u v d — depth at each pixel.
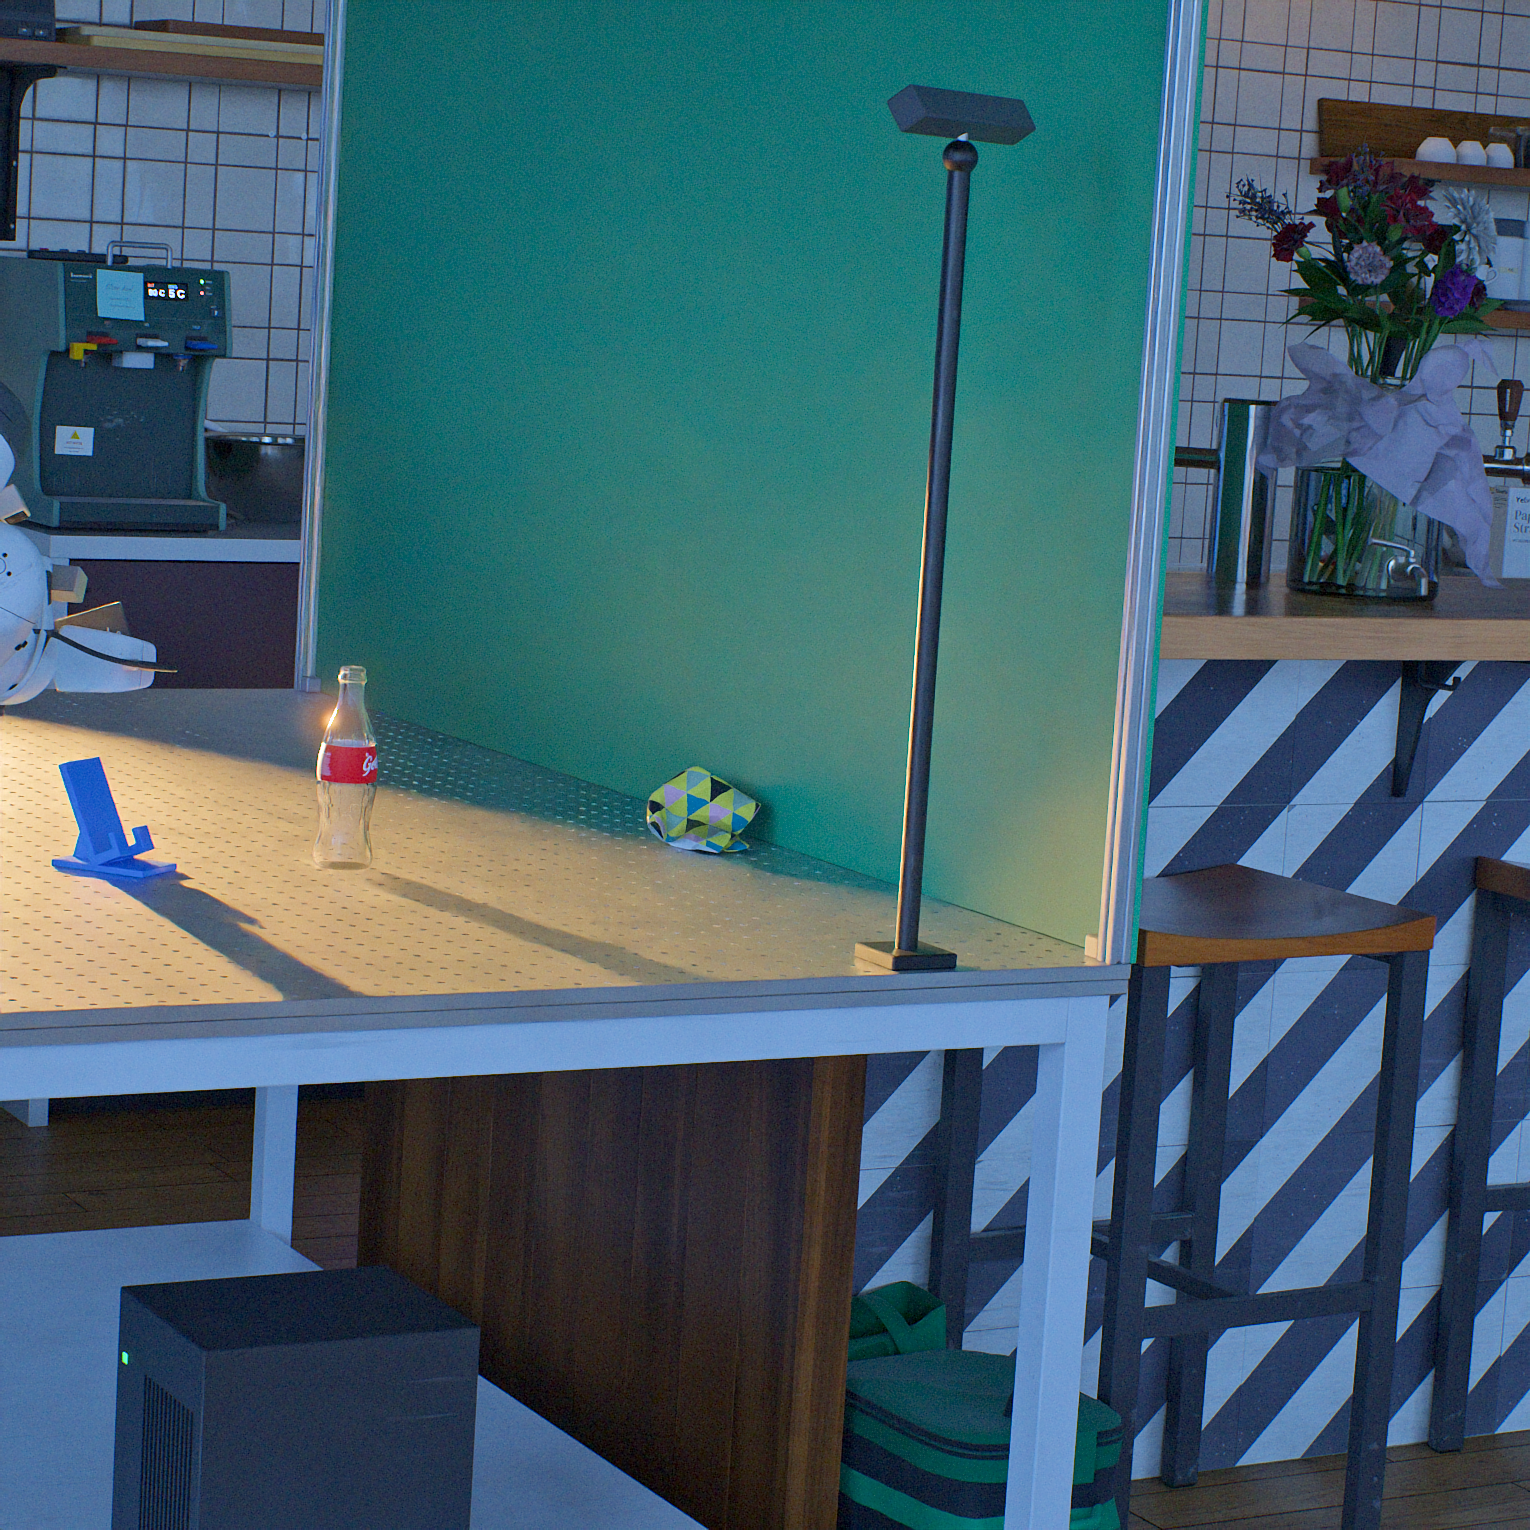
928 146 3.327
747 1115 3.970
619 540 3.853
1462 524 4.266
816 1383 3.907
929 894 3.339
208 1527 3.105
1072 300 3.133
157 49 6.238
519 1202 4.449
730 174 3.642
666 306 3.759
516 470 4.062
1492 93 7.957
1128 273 3.063
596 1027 2.851
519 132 4.048
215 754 3.953
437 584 4.243
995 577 3.240
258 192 6.653
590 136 3.901
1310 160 7.748
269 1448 3.121
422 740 4.166
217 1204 5.596
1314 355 4.329
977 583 3.265
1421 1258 4.744
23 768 3.767
